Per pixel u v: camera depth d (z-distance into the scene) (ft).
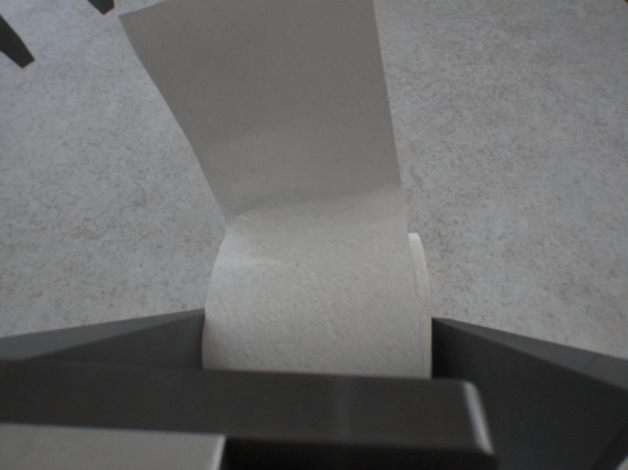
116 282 1.242
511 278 1.245
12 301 1.212
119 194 1.409
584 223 1.345
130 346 0.259
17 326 1.173
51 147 1.519
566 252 1.290
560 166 1.467
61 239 1.319
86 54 1.795
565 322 1.175
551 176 1.444
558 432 0.197
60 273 1.258
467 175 1.448
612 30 1.873
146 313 1.192
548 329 1.165
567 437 0.189
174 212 1.371
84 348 0.210
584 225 1.341
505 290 1.226
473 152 1.502
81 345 0.207
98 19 1.926
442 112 1.607
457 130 1.558
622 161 1.478
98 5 0.423
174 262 1.276
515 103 1.632
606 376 0.175
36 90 1.678
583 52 1.793
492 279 1.244
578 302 1.206
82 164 1.478
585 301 1.207
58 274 1.256
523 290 1.225
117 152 1.506
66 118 1.596
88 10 1.963
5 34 0.371
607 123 1.575
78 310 1.197
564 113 1.603
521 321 1.177
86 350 0.212
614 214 1.363
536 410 0.218
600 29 1.877
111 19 1.926
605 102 1.634
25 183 1.434
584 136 1.541
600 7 1.965
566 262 1.272
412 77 1.712
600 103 1.631
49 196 1.406
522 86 1.683
